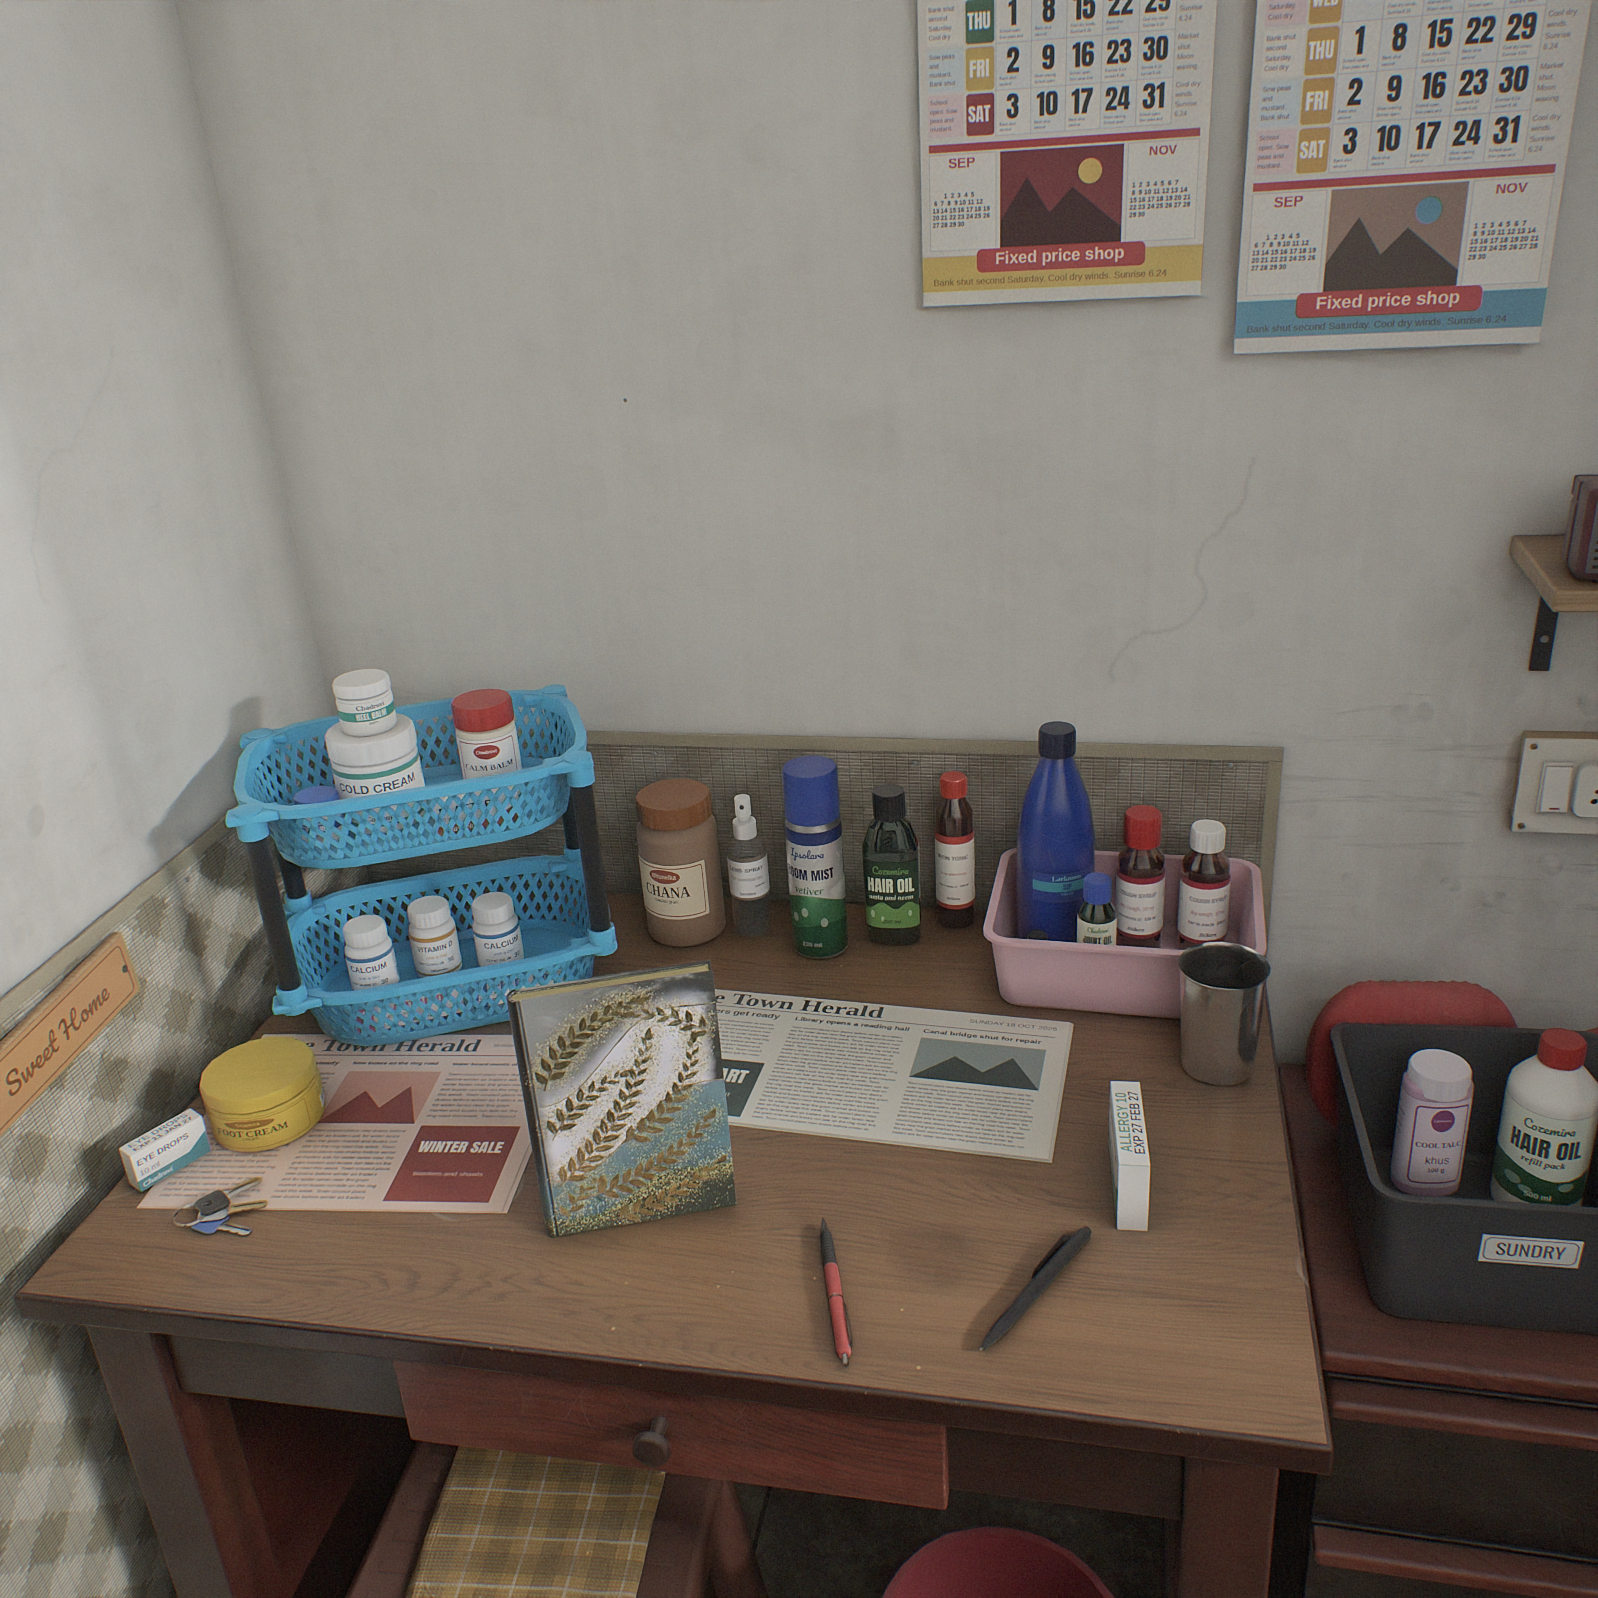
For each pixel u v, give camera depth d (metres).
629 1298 1.061
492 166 1.320
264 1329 1.069
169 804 1.335
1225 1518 0.992
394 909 1.503
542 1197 1.108
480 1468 1.465
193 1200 1.188
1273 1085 1.232
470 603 1.511
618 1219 1.127
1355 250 1.189
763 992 1.406
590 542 1.455
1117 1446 0.949
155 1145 1.201
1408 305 1.198
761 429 1.372
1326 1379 1.206
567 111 1.287
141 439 1.283
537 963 1.344
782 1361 1.000
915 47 1.211
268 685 1.482
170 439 1.322
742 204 1.290
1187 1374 0.970
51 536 1.180
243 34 1.316
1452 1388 1.184
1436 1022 1.337
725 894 1.591
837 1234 1.106
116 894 1.268
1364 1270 1.250
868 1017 1.352
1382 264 1.189
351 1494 1.514
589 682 1.522
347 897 1.487
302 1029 1.401
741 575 1.437
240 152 1.361
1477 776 1.376
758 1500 1.771
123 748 1.271
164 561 1.318
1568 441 1.239
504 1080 1.304
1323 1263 1.268
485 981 1.350
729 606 1.454
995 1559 1.446
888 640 1.435
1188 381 1.278
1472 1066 1.339
